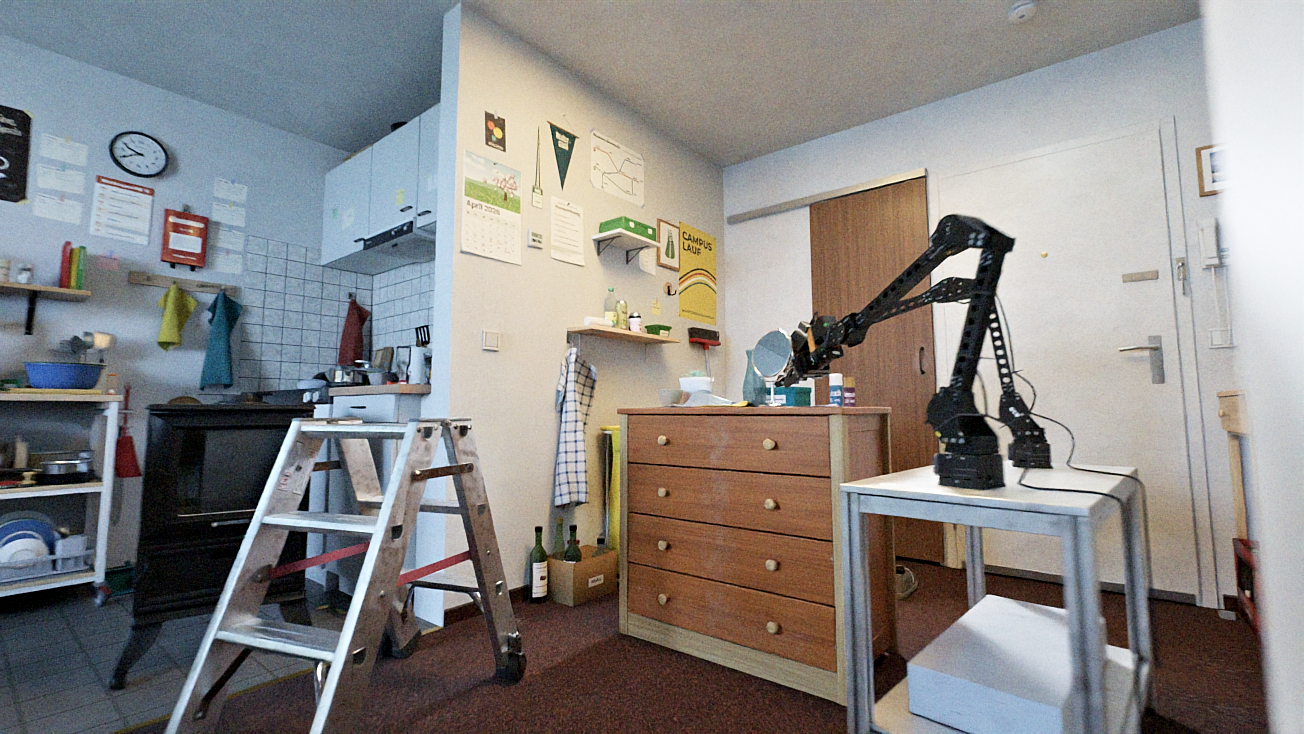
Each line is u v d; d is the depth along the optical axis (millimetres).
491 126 2373
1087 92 2625
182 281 2910
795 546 1627
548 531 2486
